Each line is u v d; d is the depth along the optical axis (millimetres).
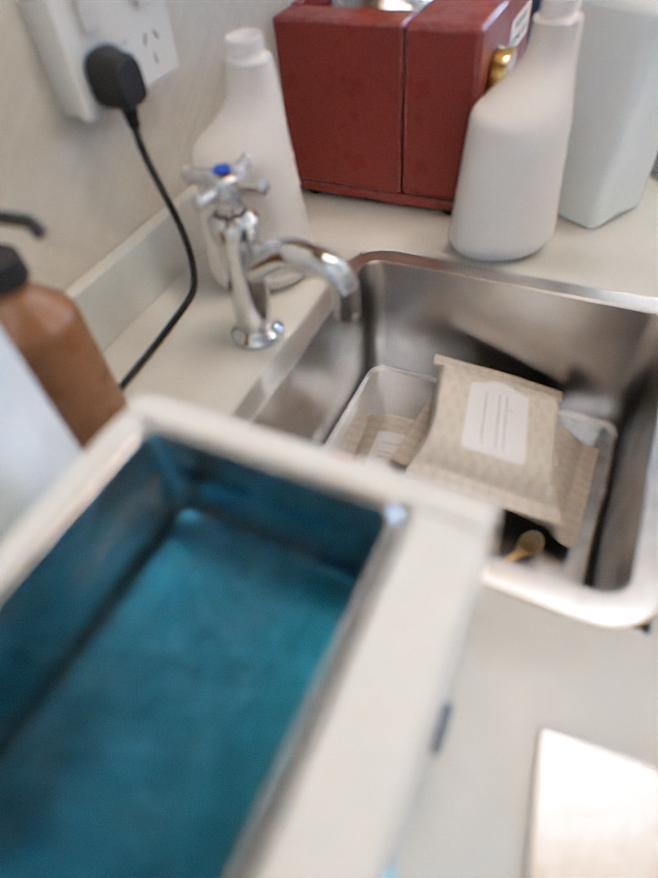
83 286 477
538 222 522
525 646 322
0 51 383
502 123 462
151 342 518
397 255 574
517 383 579
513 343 575
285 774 158
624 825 265
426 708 168
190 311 544
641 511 372
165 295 563
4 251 341
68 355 366
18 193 420
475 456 485
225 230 420
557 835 264
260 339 496
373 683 173
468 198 515
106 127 473
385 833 150
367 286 588
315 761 161
